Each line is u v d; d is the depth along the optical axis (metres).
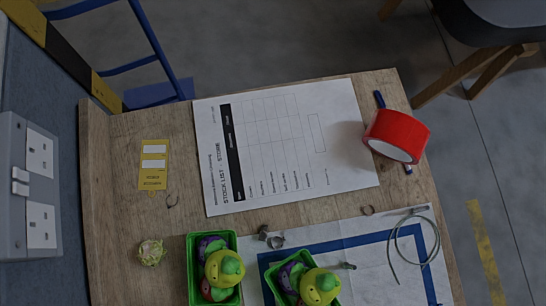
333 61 1.642
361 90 0.600
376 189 0.552
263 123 0.567
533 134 1.597
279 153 0.554
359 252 0.521
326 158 0.556
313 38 1.674
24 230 0.277
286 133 0.564
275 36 1.666
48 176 0.333
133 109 1.199
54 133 0.427
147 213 0.522
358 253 0.520
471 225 1.449
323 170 0.550
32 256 0.280
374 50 1.674
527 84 1.682
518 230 1.452
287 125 0.568
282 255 0.515
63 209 0.418
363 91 0.600
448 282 0.513
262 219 0.530
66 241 0.409
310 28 1.690
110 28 1.642
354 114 0.580
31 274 0.325
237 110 0.571
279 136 0.562
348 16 1.726
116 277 0.469
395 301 0.502
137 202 0.526
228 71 1.598
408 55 1.679
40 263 0.344
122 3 1.690
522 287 1.379
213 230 0.521
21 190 0.280
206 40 1.642
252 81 1.589
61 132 0.447
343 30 1.698
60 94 0.458
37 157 0.318
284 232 0.524
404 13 1.757
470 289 1.369
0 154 0.273
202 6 1.700
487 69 1.381
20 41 0.372
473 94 1.577
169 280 0.496
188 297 0.491
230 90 1.571
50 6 1.671
